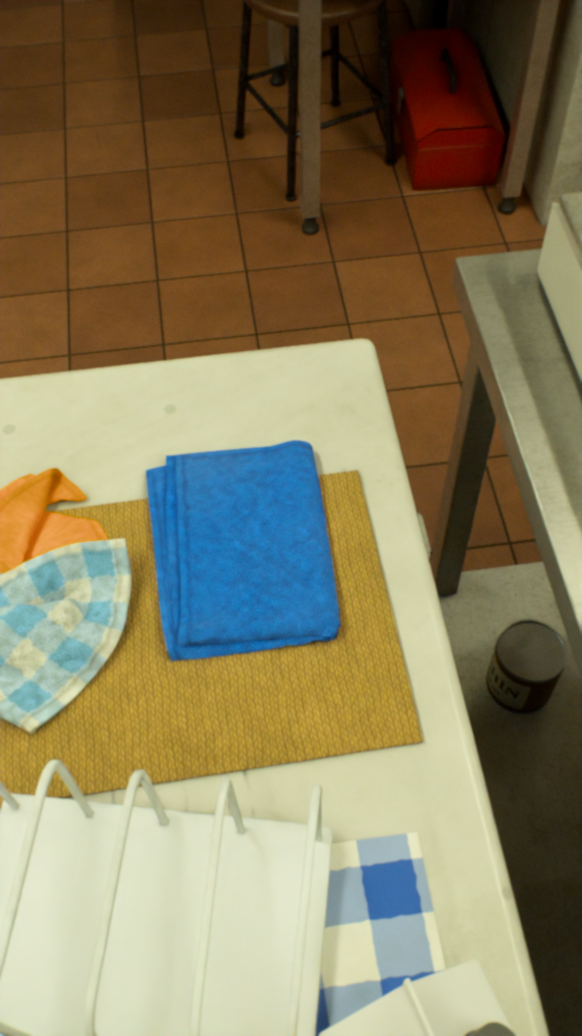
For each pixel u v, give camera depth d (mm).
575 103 2172
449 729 824
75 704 837
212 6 3014
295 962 583
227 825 761
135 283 2352
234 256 2397
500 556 1917
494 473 2027
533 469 971
